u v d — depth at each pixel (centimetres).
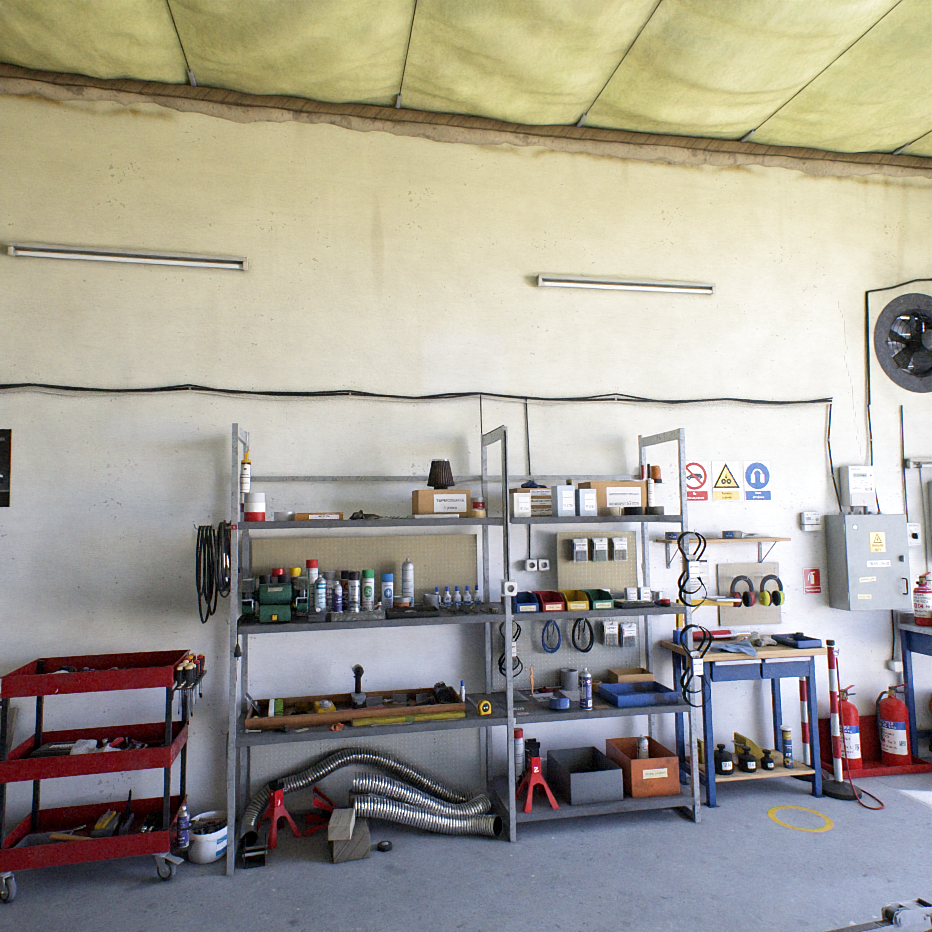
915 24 358.2
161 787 379.4
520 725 420.6
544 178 447.3
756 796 409.4
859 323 486.6
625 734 433.3
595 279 443.9
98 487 382.9
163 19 349.3
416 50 373.7
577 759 408.8
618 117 437.5
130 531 384.6
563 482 436.3
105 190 394.0
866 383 484.5
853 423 480.4
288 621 346.8
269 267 409.1
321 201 417.7
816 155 482.6
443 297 428.8
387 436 416.2
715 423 459.9
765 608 456.7
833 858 337.8
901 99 420.2
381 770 394.8
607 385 446.5
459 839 359.3
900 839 357.2
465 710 373.4
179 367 395.4
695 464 454.8
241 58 369.2
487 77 389.9
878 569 455.2
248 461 375.7
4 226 382.6
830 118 441.7
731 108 421.4
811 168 484.1
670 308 458.9
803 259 481.2
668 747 438.3
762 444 465.7
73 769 319.7
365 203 423.0
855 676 467.6
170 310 396.5
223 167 407.7
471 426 426.9
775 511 464.3
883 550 456.9
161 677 329.3
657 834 362.5
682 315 460.3
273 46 349.8
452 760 403.0
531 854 342.7
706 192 469.8
